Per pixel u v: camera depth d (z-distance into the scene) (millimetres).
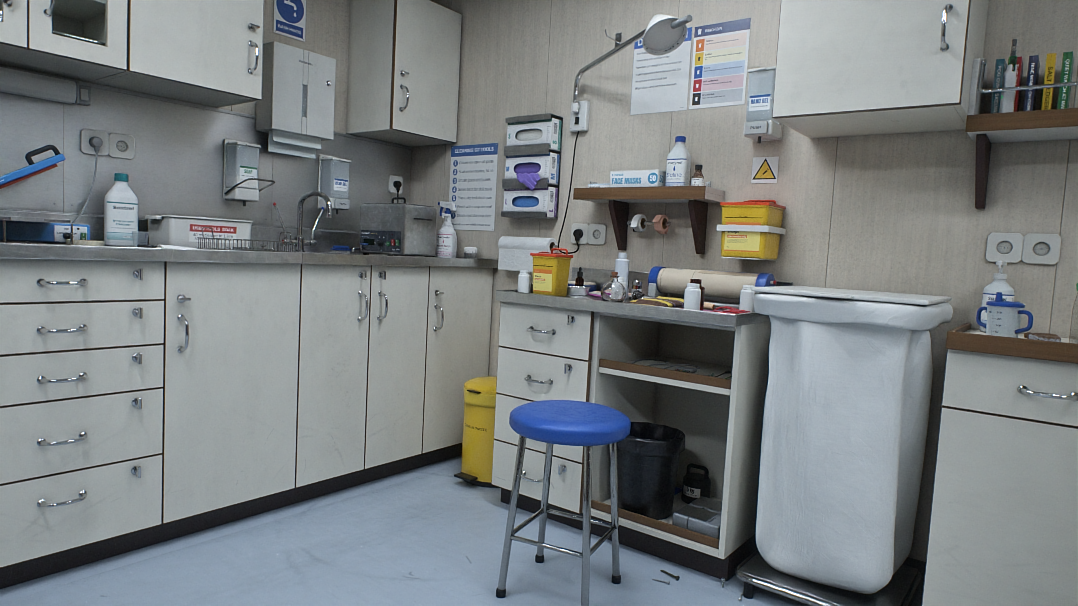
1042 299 1900
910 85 1760
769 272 2366
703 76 2493
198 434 2118
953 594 1699
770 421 1954
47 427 1797
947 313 1867
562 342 2335
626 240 2705
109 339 1896
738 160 2423
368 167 3256
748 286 2177
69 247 1776
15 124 2165
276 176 2887
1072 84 1682
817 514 1863
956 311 2027
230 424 2197
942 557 1711
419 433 2860
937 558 1718
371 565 2040
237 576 1931
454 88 3217
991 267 1971
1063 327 1873
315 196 3043
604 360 2273
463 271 2983
